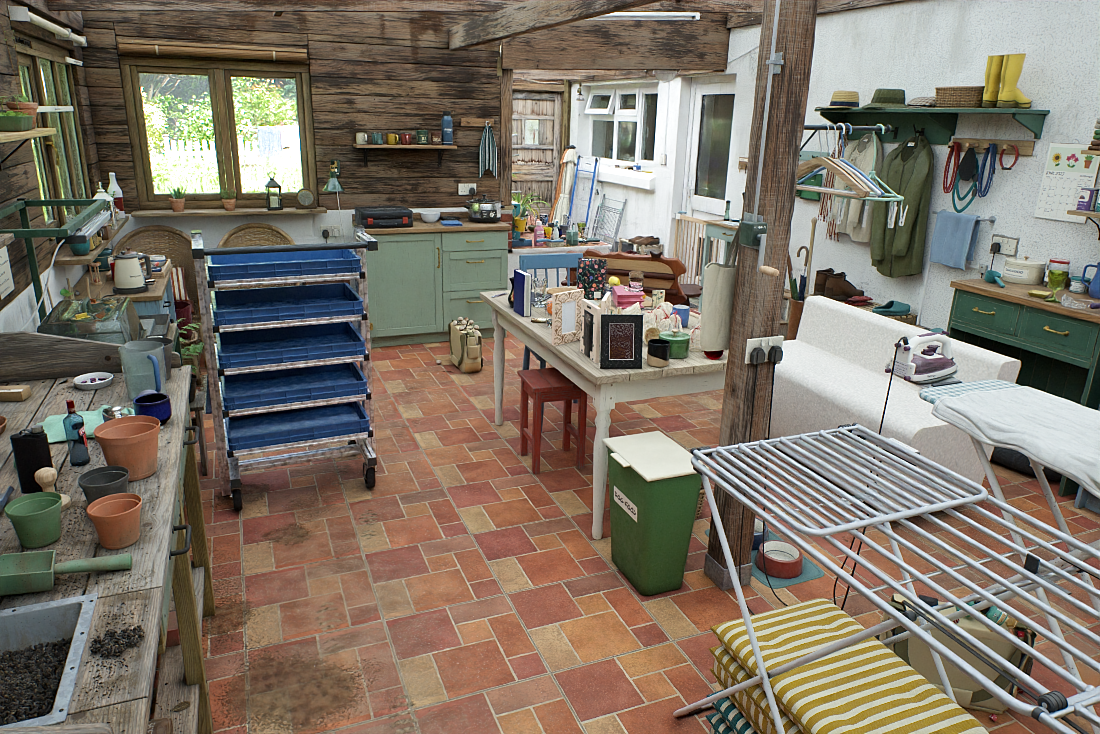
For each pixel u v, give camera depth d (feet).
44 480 5.016
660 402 15.631
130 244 17.012
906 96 16.017
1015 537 7.093
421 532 10.565
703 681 7.901
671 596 9.299
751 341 8.422
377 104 18.488
